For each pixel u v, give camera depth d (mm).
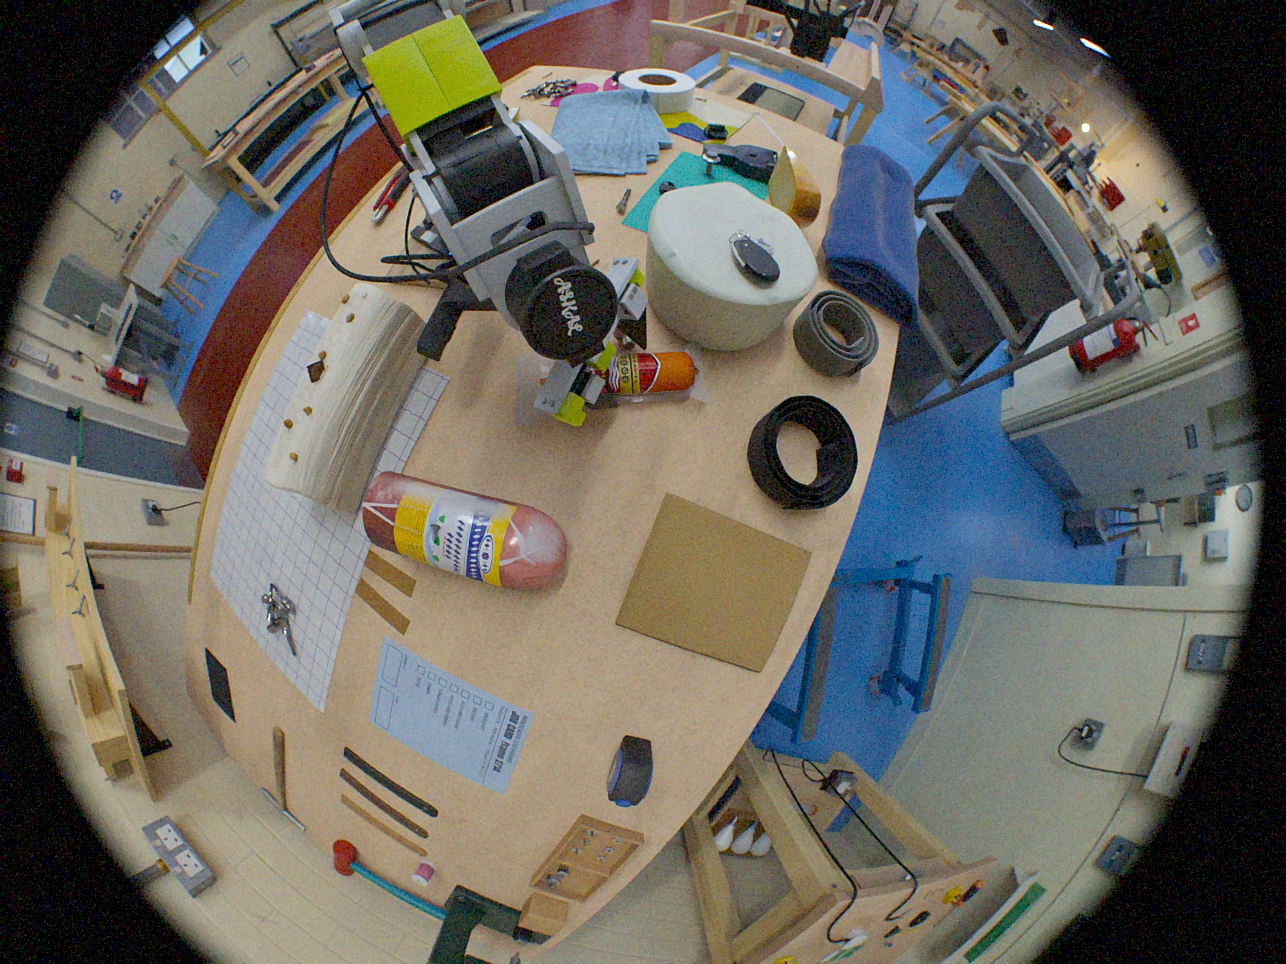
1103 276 277
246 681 337
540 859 319
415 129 121
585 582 376
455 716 350
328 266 436
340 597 366
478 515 308
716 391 404
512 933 267
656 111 478
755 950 284
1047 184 1060
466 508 311
